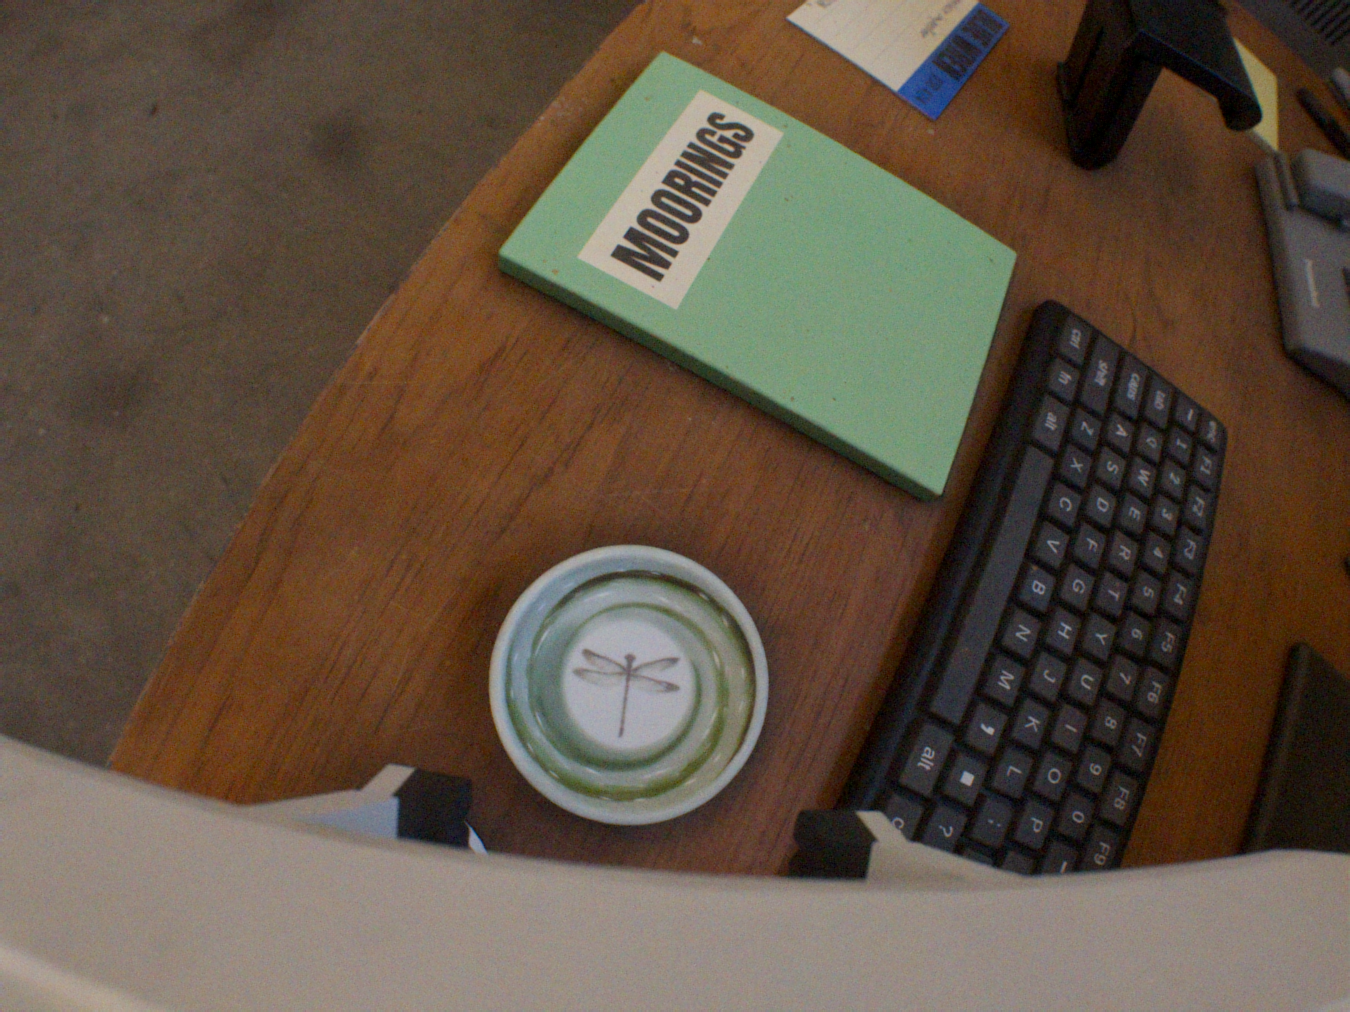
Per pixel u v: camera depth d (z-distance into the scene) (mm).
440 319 289
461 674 255
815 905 68
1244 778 324
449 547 266
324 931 50
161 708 224
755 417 310
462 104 1174
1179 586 312
